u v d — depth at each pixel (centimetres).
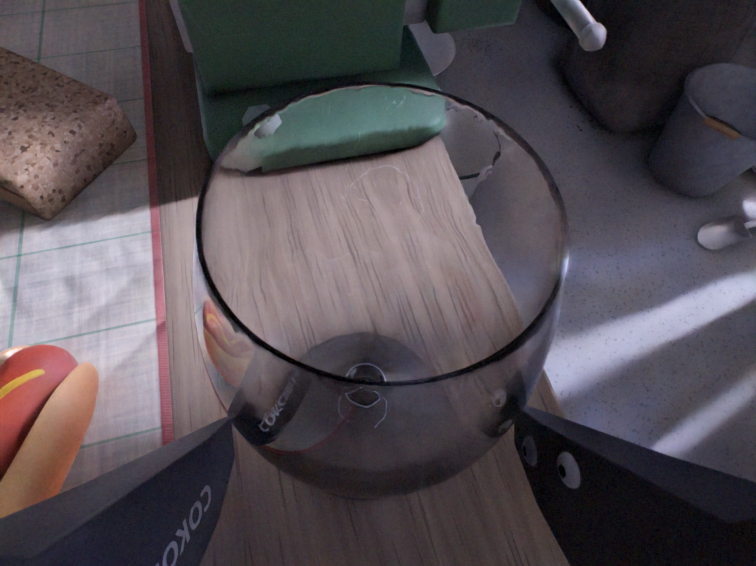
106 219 22.4
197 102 26.6
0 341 19.4
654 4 119.7
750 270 125.6
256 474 17.4
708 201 136.5
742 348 114.6
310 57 24.2
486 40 168.8
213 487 9.5
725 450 102.8
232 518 16.7
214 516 9.5
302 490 17.2
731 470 100.8
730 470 100.8
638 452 7.6
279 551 16.2
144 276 21.0
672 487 6.3
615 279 122.7
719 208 135.4
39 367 15.8
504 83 158.0
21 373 15.6
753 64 167.5
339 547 16.4
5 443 14.8
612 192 136.8
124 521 6.8
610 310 118.2
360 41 24.1
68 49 28.2
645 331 115.8
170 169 24.2
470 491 17.4
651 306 119.2
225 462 10.3
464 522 16.9
